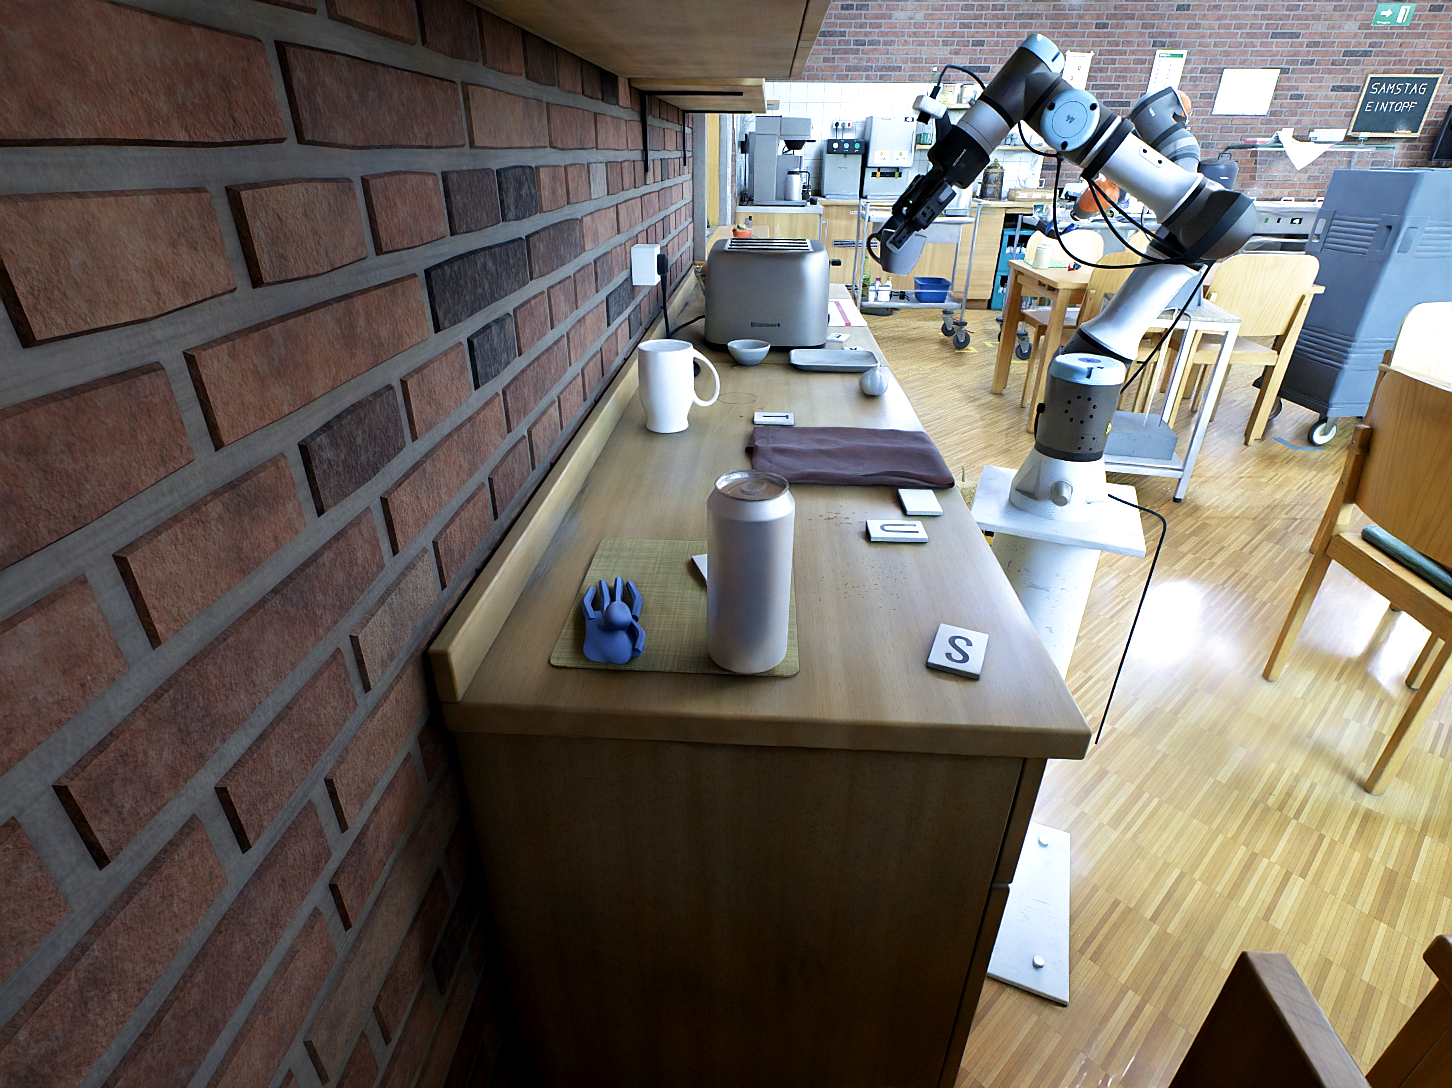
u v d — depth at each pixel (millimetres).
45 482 254
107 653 282
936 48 6306
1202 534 2769
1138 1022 1207
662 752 593
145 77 288
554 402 878
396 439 498
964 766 582
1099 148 868
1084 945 1324
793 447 1022
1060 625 1079
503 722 571
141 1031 307
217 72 326
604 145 1093
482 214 634
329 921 444
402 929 539
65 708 265
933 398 4275
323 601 421
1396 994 1252
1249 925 1362
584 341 1013
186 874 323
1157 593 2392
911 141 6178
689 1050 791
